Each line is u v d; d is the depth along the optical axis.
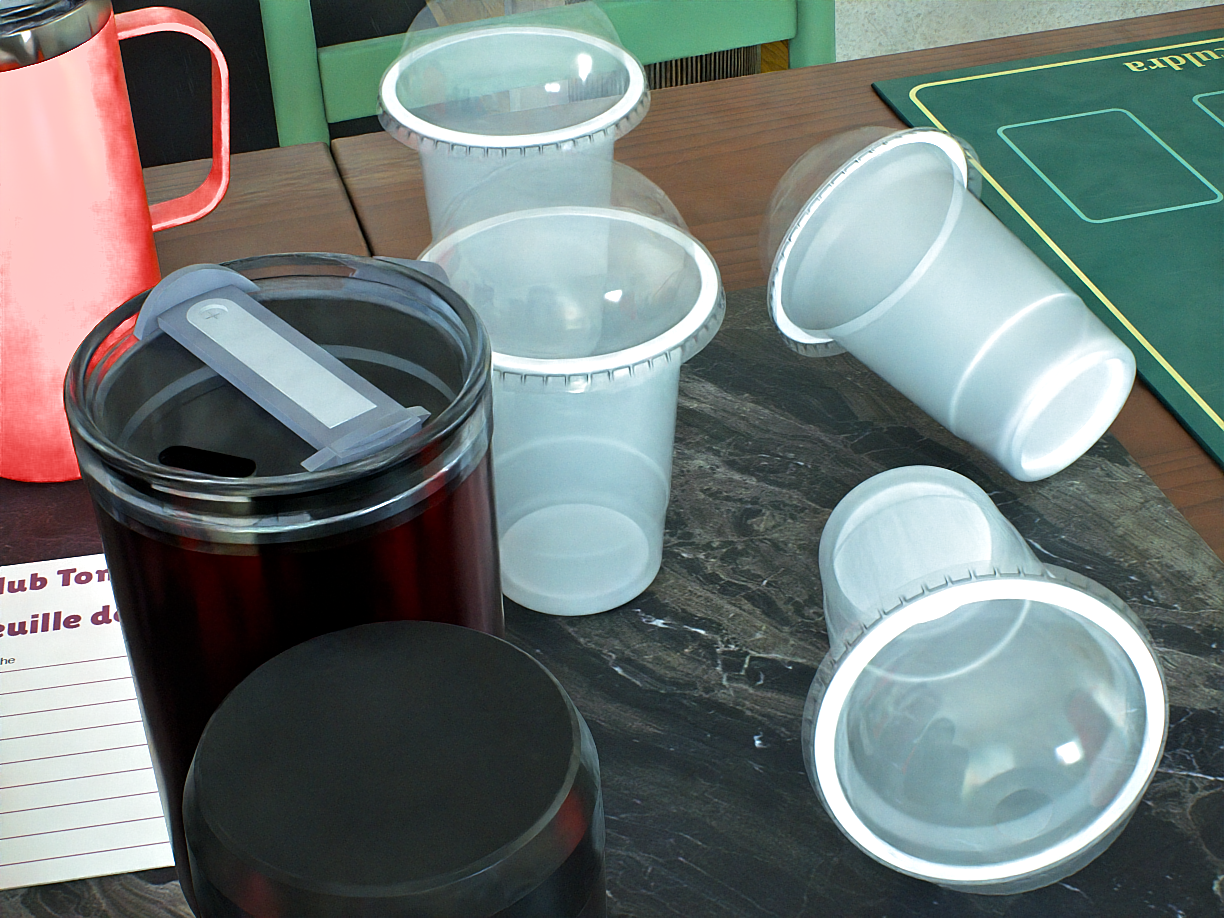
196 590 0.376
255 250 0.850
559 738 0.338
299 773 0.333
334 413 0.376
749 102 0.953
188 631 0.384
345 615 0.380
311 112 1.187
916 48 2.610
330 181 0.898
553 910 0.330
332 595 0.376
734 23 1.266
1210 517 0.690
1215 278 0.810
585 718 0.614
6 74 0.622
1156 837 0.570
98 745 0.607
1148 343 0.773
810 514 0.694
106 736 0.610
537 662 0.354
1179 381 0.751
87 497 0.710
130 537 0.378
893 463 0.717
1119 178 0.879
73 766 0.600
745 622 0.649
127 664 0.636
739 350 0.778
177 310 0.407
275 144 2.015
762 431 0.734
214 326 0.402
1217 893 0.553
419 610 0.389
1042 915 0.548
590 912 0.345
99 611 0.658
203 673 0.390
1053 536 0.681
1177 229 0.843
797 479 0.710
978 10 2.597
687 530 0.688
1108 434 0.728
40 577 0.672
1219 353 0.766
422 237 0.856
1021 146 0.905
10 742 0.609
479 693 0.348
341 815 0.325
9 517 0.702
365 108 1.205
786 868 0.564
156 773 0.432
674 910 0.552
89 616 0.656
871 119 0.936
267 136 2.030
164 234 0.862
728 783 0.591
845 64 0.984
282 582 0.372
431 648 0.357
